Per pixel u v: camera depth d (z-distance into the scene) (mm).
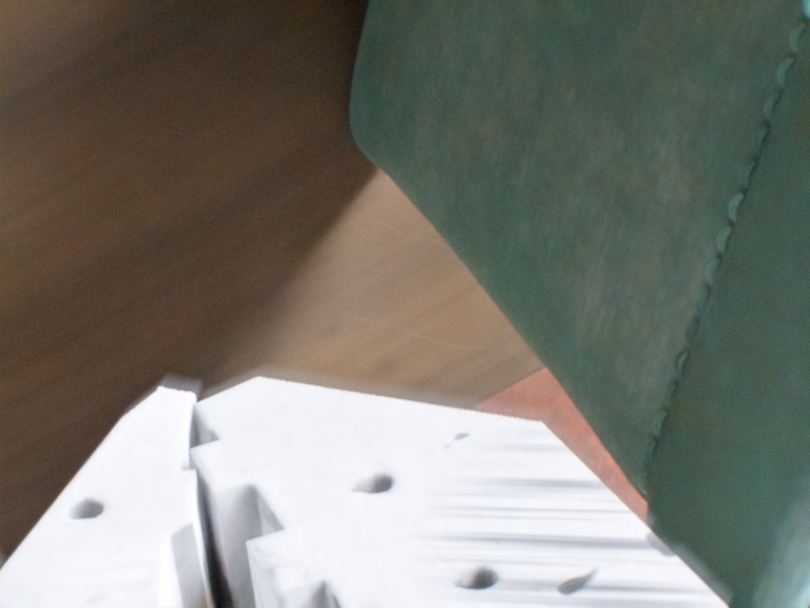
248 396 108
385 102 208
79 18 210
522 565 90
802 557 144
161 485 102
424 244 237
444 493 96
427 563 91
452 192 193
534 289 178
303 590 92
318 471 100
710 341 154
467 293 242
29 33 210
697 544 153
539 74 176
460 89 191
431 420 103
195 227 227
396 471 99
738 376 150
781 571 146
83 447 239
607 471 1333
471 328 245
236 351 238
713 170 154
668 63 159
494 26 184
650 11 161
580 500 94
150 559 96
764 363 147
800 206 143
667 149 159
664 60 159
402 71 204
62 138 217
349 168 229
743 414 149
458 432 101
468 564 91
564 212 173
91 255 226
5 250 222
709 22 154
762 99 149
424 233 236
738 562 149
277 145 225
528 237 179
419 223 235
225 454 103
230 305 234
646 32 161
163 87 217
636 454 164
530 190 178
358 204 232
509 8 181
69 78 213
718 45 153
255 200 228
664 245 160
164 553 96
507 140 182
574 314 172
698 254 156
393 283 239
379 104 210
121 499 101
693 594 86
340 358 242
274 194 228
